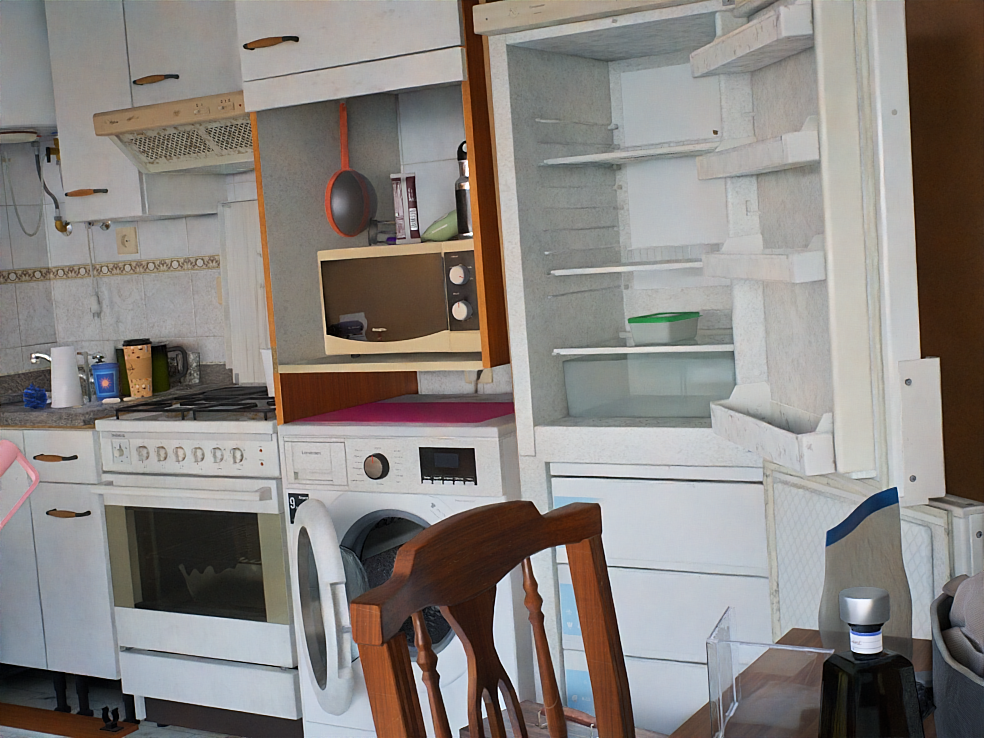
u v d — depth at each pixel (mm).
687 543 2707
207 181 3906
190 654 3470
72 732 3633
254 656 3357
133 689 3593
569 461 2808
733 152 2207
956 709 1155
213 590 3719
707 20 2646
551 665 1545
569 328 2990
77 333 4369
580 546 1604
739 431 2303
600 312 3122
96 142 3744
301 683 3282
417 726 1262
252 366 3935
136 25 3619
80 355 4374
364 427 3038
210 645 3430
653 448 2706
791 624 2457
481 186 2887
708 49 2294
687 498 2696
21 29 3786
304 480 3146
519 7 2681
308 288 3307
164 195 3757
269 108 3111
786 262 2002
